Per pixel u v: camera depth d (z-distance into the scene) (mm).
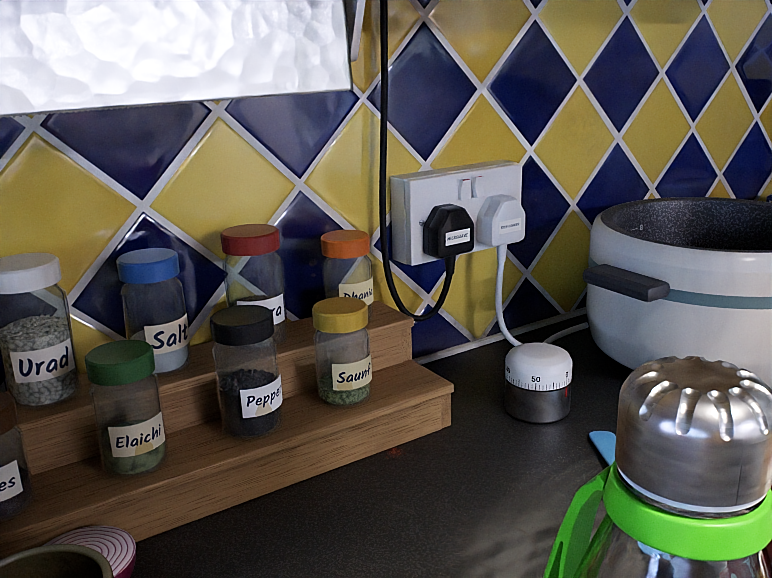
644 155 961
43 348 549
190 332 681
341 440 636
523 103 828
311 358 673
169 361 608
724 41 991
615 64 891
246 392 581
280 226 703
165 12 434
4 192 568
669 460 199
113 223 618
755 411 195
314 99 689
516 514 573
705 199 881
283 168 691
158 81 438
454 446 669
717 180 1062
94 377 526
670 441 197
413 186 733
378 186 751
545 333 909
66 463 574
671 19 924
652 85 937
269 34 470
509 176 798
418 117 757
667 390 204
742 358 694
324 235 696
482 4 764
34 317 580
